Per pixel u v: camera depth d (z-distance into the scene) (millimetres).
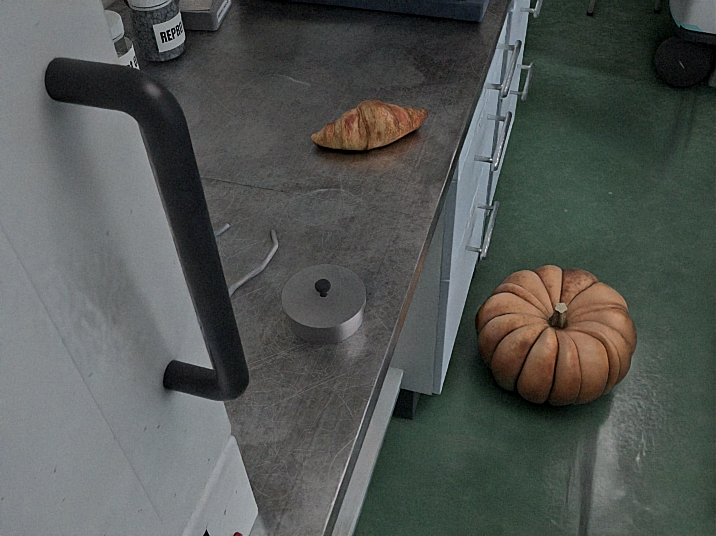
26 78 209
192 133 850
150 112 213
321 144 812
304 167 797
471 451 1537
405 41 985
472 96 884
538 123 2364
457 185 1074
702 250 1931
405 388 1497
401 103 879
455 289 1355
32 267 228
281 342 626
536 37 2762
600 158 2224
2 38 196
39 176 223
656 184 2129
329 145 809
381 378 613
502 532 1409
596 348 1472
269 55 971
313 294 628
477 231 1604
